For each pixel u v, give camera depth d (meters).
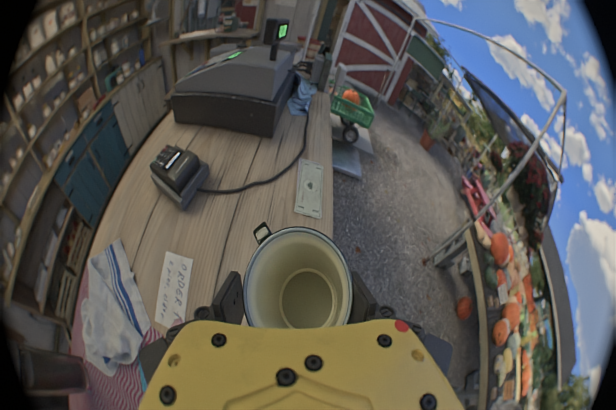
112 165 0.745
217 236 0.303
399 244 1.702
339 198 1.755
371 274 1.428
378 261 1.517
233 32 0.975
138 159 0.301
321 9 0.963
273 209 0.373
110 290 0.124
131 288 0.168
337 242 1.495
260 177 0.404
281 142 0.490
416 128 4.445
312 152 0.506
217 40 0.978
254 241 0.325
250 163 0.417
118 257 0.174
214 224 0.312
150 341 0.149
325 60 0.663
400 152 2.859
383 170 2.304
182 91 0.342
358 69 3.804
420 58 2.412
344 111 2.084
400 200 2.100
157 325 0.173
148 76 0.924
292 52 0.484
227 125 0.437
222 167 0.385
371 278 1.409
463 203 3.281
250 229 0.334
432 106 4.741
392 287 1.423
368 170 2.169
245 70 0.332
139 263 0.203
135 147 1.094
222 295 0.082
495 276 0.858
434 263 1.706
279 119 0.525
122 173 0.976
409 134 3.727
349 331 0.051
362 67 3.738
